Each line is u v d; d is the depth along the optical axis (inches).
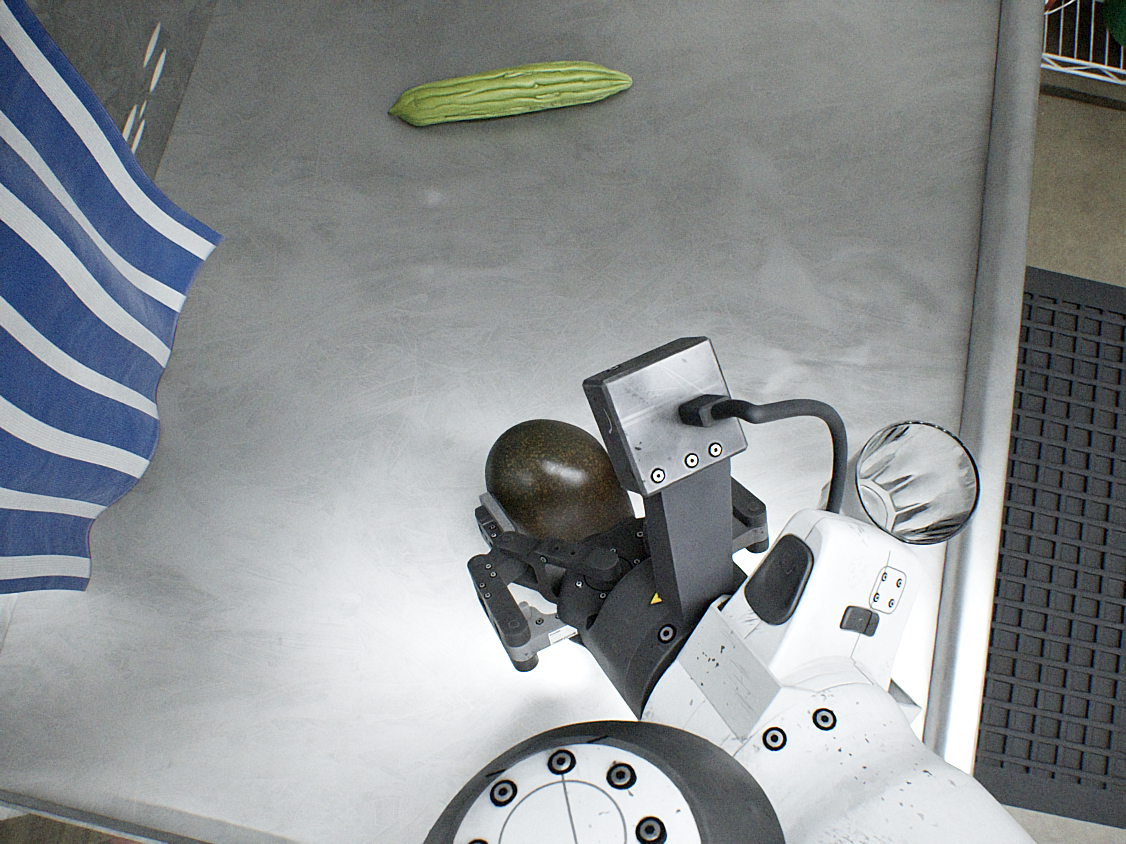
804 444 29.17
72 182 16.79
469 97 30.40
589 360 29.79
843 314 30.15
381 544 28.46
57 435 17.42
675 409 13.04
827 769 12.56
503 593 17.81
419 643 27.79
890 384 29.62
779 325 30.06
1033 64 30.97
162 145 31.33
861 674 14.04
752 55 32.32
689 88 32.01
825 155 31.44
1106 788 59.10
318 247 30.66
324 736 27.18
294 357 29.80
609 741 9.81
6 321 15.39
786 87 32.03
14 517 17.39
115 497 20.39
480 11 32.71
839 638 14.12
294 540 28.48
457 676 27.58
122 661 27.64
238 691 27.46
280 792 26.81
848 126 31.70
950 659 26.67
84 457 18.45
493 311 30.16
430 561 28.34
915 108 31.87
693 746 10.12
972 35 32.55
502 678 27.57
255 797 26.78
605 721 10.60
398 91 31.98
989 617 26.94
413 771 26.96
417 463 29.03
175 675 27.56
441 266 30.51
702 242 30.71
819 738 12.88
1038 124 70.40
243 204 31.02
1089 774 59.28
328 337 29.96
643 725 10.48
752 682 13.33
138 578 28.21
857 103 31.90
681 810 9.10
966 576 27.11
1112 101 70.91
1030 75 30.86
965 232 30.82
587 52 32.33
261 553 28.39
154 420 20.83
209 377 29.65
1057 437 64.69
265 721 27.27
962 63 32.28
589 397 13.43
